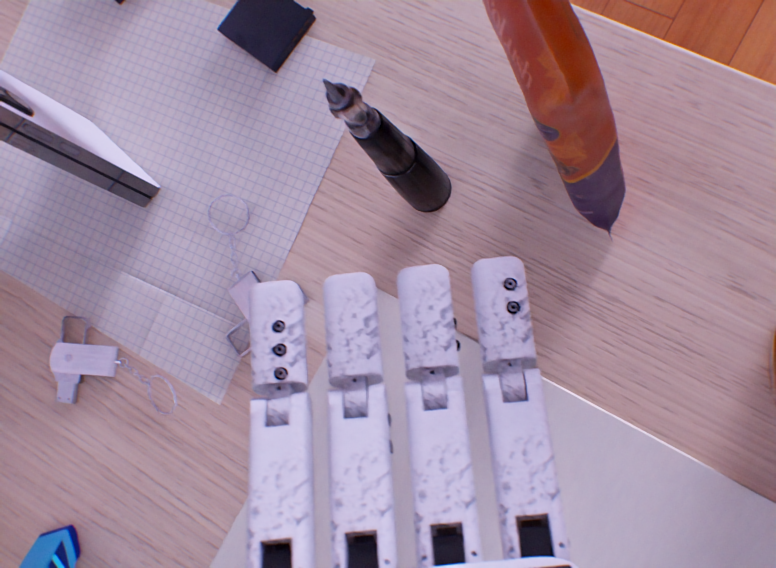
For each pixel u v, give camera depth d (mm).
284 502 250
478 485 465
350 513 246
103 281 540
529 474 248
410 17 516
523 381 264
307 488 253
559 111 314
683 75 473
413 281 274
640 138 474
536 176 484
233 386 510
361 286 275
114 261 540
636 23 1244
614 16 1253
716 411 445
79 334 540
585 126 334
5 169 570
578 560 447
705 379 448
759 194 455
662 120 472
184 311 524
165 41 553
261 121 529
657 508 442
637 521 443
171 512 508
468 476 249
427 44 511
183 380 518
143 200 528
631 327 461
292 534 245
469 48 505
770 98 460
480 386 472
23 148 439
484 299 271
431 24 512
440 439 255
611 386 459
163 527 508
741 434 440
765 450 436
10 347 550
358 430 259
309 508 251
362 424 259
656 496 443
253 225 521
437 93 505
